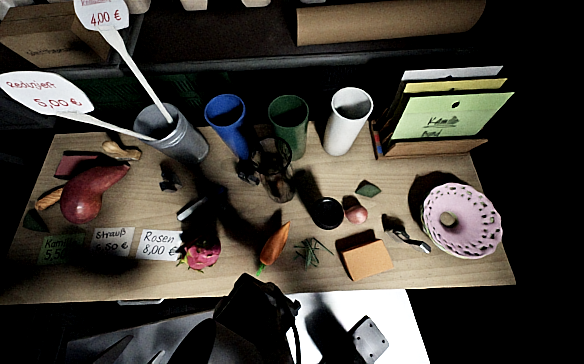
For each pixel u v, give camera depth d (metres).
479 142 0.406
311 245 0.416
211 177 0.471
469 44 0.507
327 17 0.446
